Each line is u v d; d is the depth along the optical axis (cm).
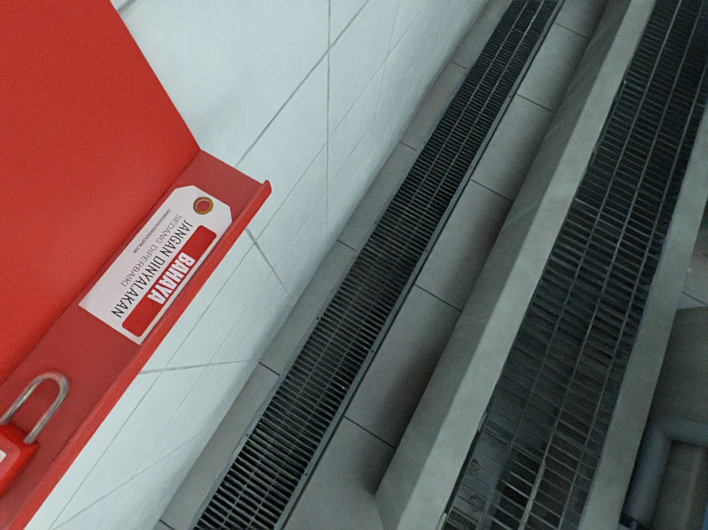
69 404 23.6
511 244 125.4
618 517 93.0
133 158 23.8
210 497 114.2
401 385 128.0
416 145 158.9
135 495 72.5
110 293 25.8
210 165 29.5
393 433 123.1
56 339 24.8
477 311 120.6
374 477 118.7
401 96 106.9
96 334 25.0
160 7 21.1
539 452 120.3
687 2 154.9
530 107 169.2
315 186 72.9
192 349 57.5
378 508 107.7
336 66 49.9
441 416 101.0
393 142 144.4
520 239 119.6
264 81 35.4
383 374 128.8
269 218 57.9
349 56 52.3
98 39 17.7
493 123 165.1
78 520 51.8
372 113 84.5
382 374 128.8
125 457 55.7
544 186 126.2
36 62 15.8
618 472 96.3
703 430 93.8
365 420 123.8
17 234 19.3
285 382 146.4
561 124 149.2
